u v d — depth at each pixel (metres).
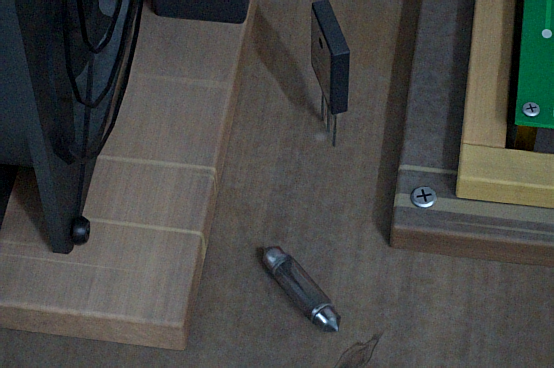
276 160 0.487
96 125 0.471
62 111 0.446
